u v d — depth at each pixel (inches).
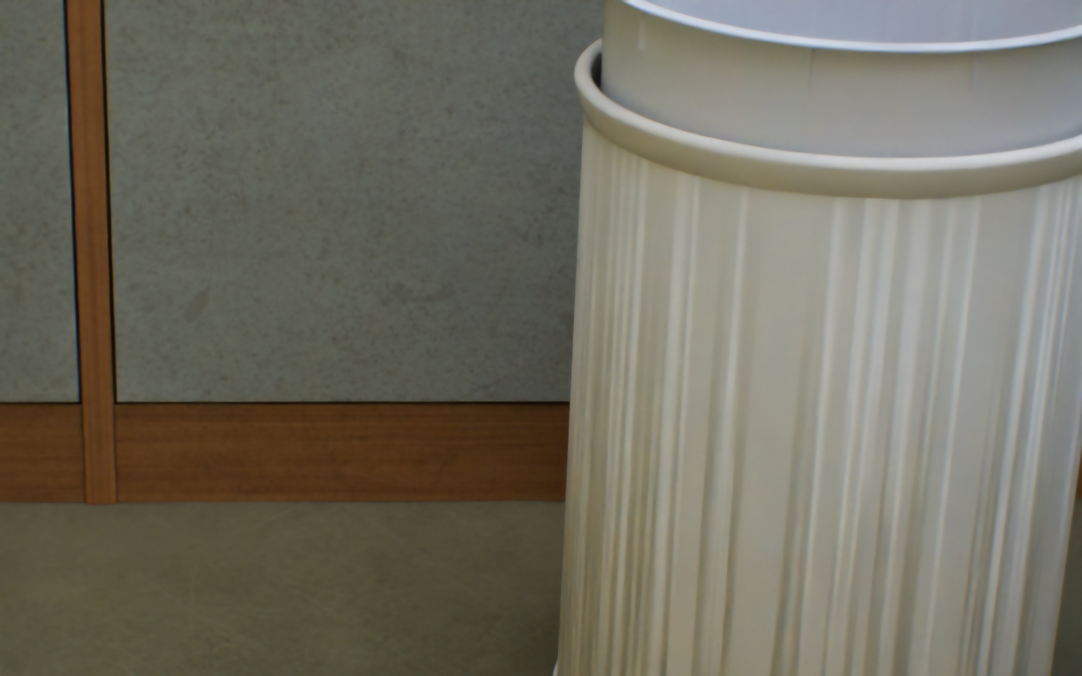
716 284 56.85
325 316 70.72
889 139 55.21
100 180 68.71
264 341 70.92
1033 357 58.17
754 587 59.52
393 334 71.07
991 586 60.36
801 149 55.43
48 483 72.42
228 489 72.85
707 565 59.62
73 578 69.62
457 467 73.01
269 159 68.76
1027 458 59.35
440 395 71.92
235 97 68.00
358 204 69.44
